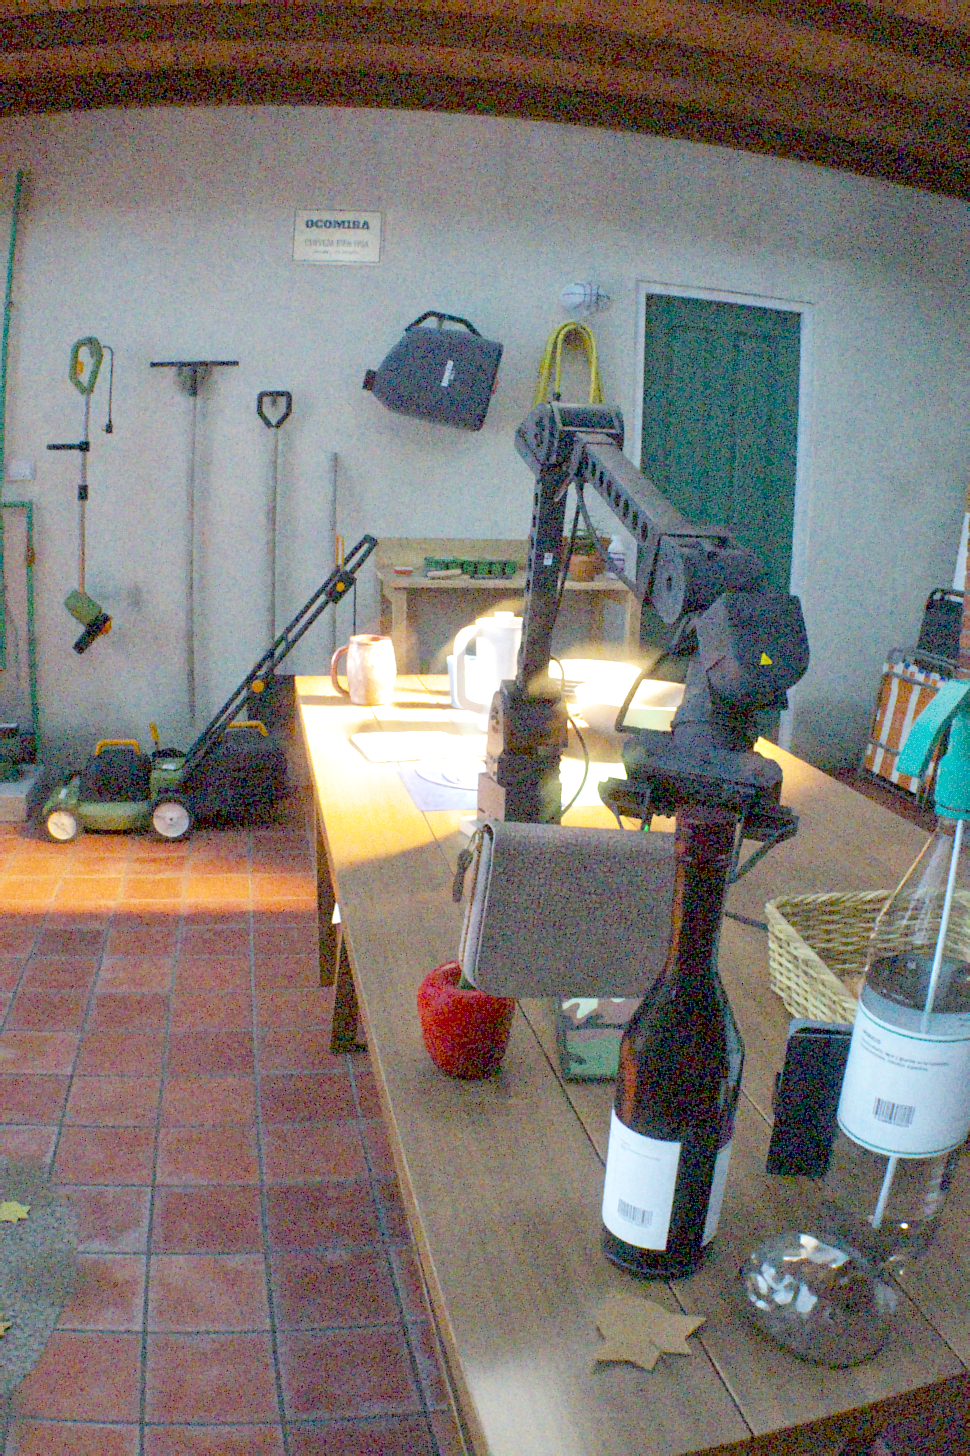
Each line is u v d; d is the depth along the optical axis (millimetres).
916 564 4736
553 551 1300
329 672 4107
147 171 3666
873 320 4439
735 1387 521
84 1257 1545
